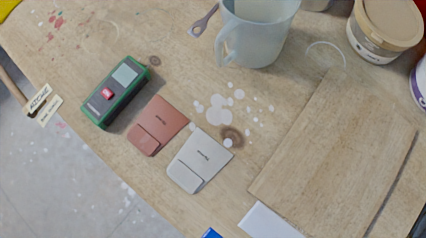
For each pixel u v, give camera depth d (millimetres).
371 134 466
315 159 462
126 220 1240
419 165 455
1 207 1281
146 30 558
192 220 461
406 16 434
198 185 469
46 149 1349
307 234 442
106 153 498
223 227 455
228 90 514
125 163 492
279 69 519
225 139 492
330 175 453
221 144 491
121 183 1285
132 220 1239
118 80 497
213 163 481
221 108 507
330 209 439
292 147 470
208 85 519
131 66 503
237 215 459
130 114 514
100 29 567
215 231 454
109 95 487
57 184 1299
